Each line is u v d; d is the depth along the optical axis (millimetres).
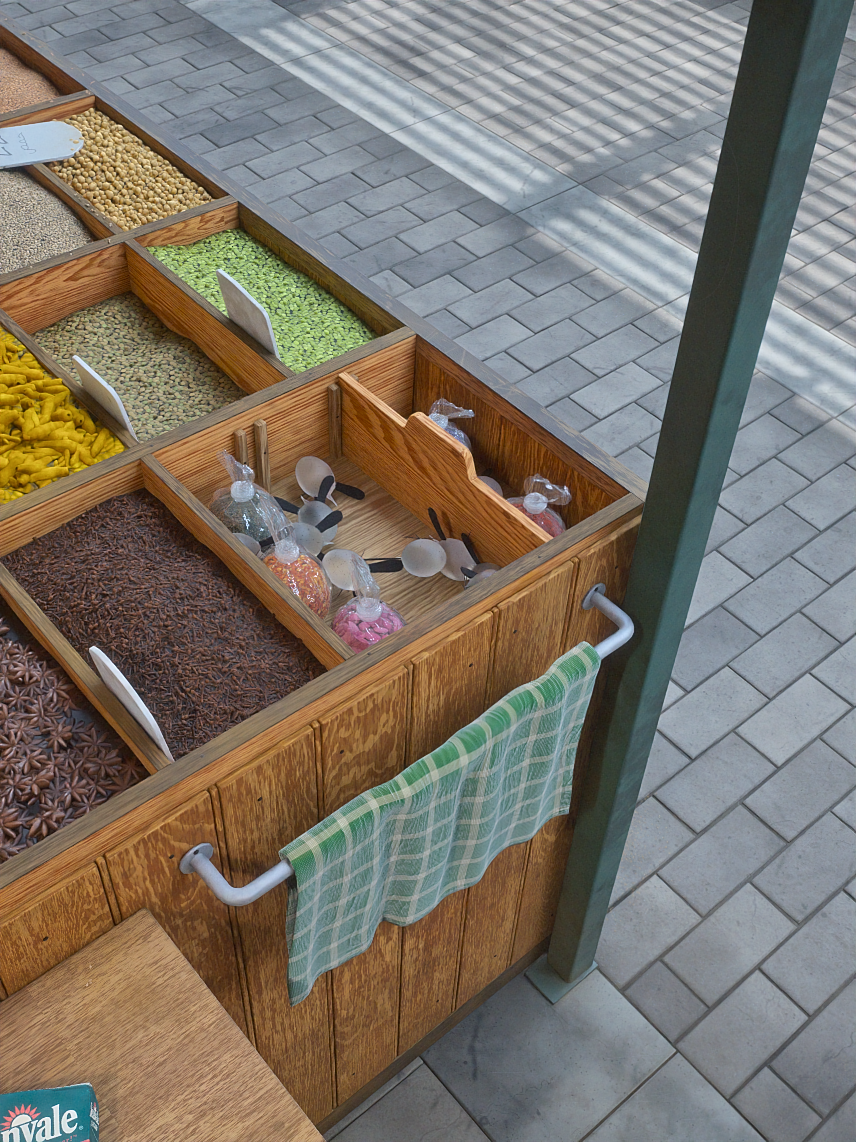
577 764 1514
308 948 1134
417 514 1372
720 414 1084
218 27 3905
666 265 3113
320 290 1523
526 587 1180
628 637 1230
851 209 3313
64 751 1022
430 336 1415
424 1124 1699
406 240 3138
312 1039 1462
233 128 3477
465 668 1182
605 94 3699
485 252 3114
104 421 1281
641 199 3309
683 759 2115
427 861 1194
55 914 969
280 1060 1435
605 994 1833
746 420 2719
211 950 1172
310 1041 1462
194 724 1070
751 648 2285
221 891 1027
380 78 3715
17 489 1214
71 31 3836
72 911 982
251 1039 1351
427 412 1476
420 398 1474
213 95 3601
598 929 1763
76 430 1273
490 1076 1746
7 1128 883
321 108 3571
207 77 3672
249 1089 947
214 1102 939
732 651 2280
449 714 1215
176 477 1297
